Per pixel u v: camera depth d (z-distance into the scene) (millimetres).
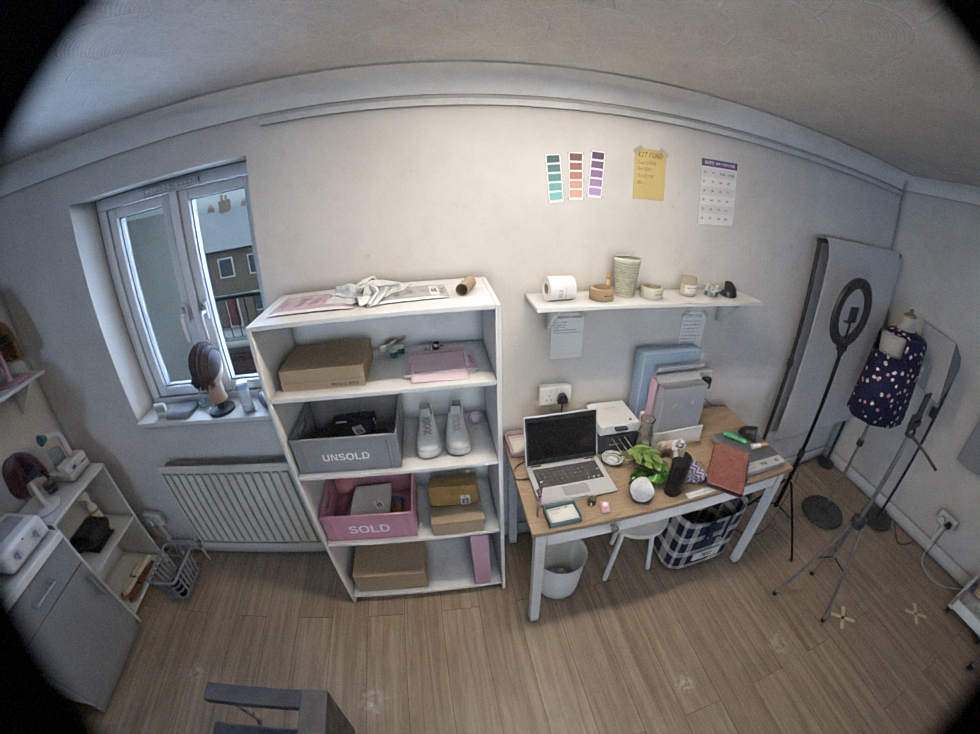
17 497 842
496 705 1286
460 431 1485
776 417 2191
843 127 1148
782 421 2075
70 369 1189
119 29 365
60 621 792
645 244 1565
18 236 866
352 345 1346
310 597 1693
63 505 1031
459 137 1241
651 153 1388
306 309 1127
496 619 1683
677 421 1701
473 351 1489
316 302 1182
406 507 1713
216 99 922
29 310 1008
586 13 670
